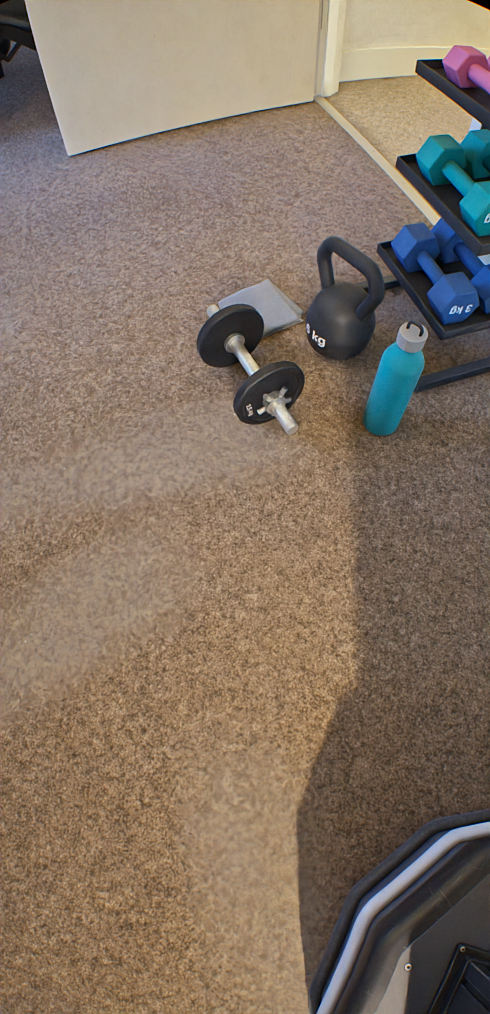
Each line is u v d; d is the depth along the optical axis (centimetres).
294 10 122.7
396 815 69.5
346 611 82.4
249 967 61.8
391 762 72.6
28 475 95.5
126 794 72.0
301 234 122.0
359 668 78.5
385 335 107.0
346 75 158.4
